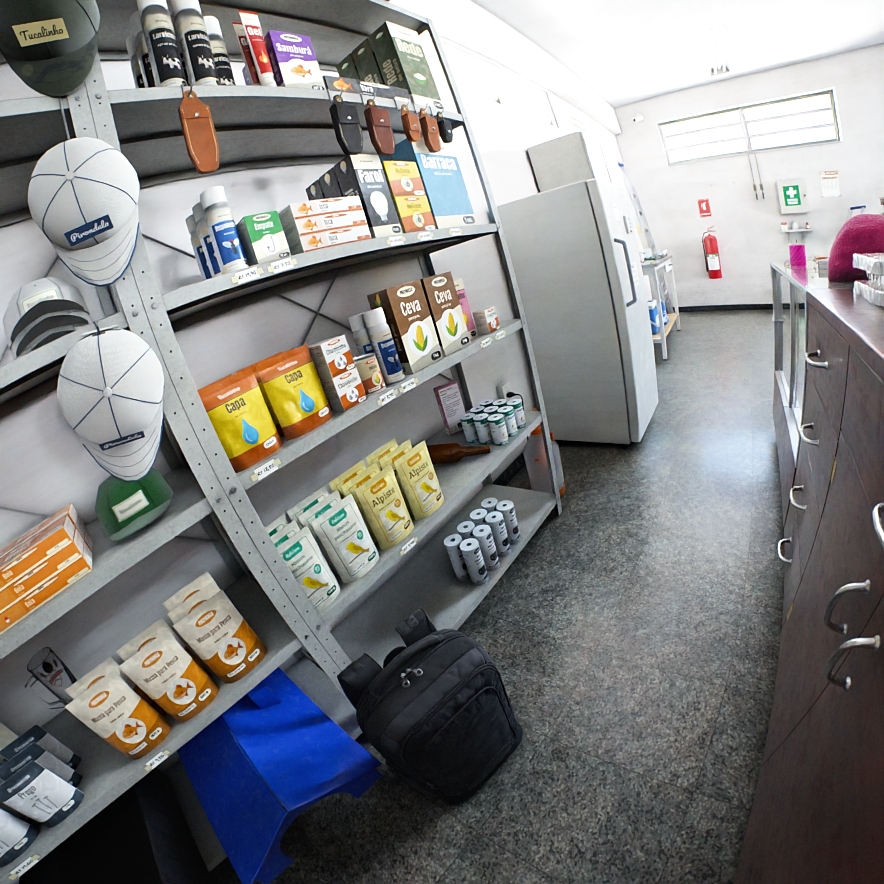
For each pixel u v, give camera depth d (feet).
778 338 4.797
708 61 7.435
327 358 2.685
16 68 0.866
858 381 1.327
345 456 4.343
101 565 1.600
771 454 4.955
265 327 3.517
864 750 0.645
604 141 11.402
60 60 0.958
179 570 2.990
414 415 5.098
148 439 1.769
